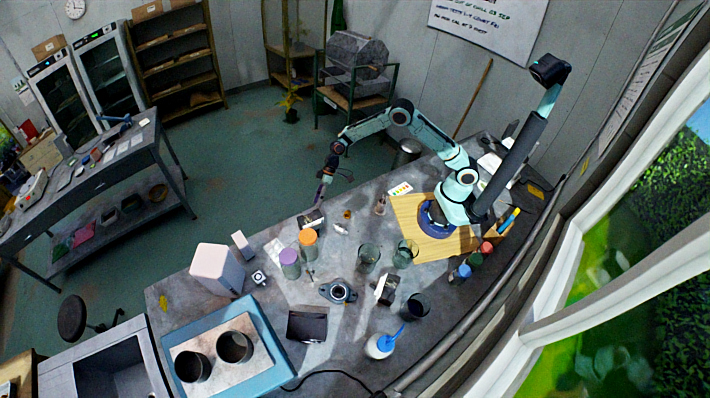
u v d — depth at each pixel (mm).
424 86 1934
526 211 1004
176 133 2748
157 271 1557
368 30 2114
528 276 511
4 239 564
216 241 1792
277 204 2076
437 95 1865
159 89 2551
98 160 1103
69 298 778
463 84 1597
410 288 751
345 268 786
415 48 1791
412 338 645
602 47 570
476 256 740
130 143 1215
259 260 780
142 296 1404
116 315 1188
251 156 2471
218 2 2234
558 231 617
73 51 1088
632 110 316
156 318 599
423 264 809
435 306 712
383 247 846
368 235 874
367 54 1799
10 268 1041
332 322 669
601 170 467
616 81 592
